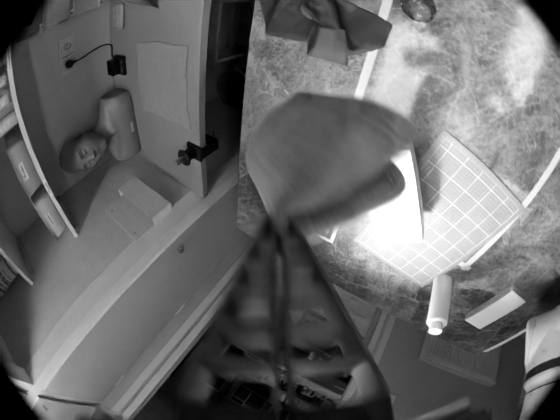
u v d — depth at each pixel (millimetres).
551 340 259
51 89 598
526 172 365
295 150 121
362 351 64
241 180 895
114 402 851
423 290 758
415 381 1212
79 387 608
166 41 615
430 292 745
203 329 1360
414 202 497
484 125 383
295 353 3135
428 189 549
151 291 953
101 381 769
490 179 435
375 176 136
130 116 930
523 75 258
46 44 439
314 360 62
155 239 883
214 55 1027
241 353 5276
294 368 64
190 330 1299
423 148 500
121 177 1049
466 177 472
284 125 142
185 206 1009
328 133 107
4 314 444
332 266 931
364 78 475
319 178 101
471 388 1136
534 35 178
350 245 814
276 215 107
